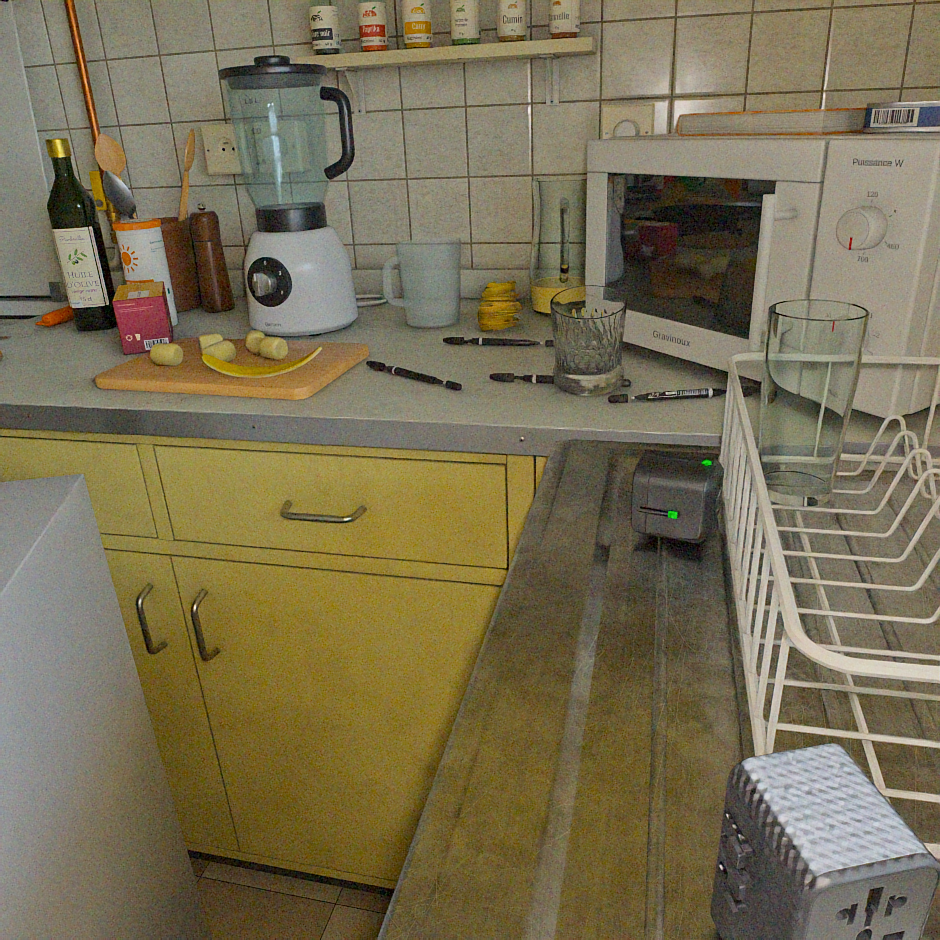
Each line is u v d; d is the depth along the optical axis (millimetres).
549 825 343
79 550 751
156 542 1012
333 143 1323
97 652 768
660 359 980
